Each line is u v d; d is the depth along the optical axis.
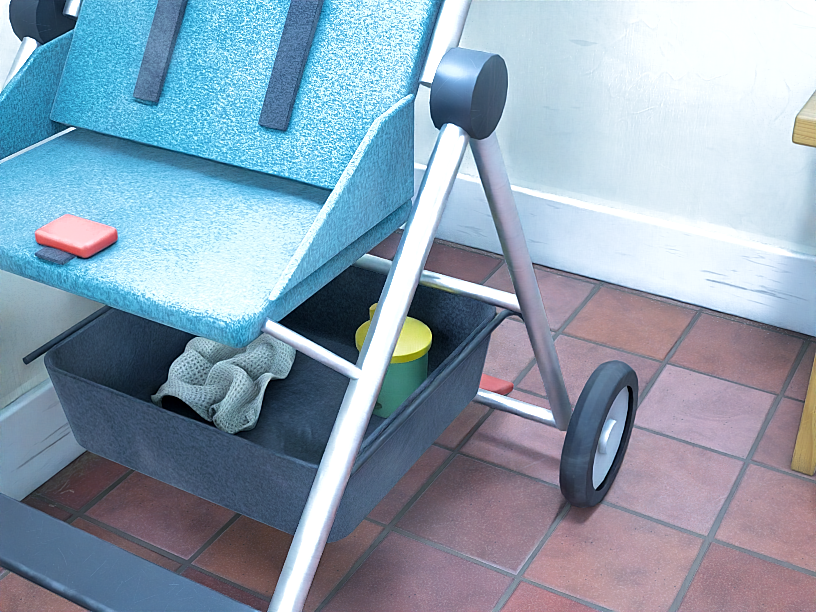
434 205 0.833
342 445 0.810
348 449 0.811
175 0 0.953
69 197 0.908
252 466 0.976
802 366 1.556
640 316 1.667
